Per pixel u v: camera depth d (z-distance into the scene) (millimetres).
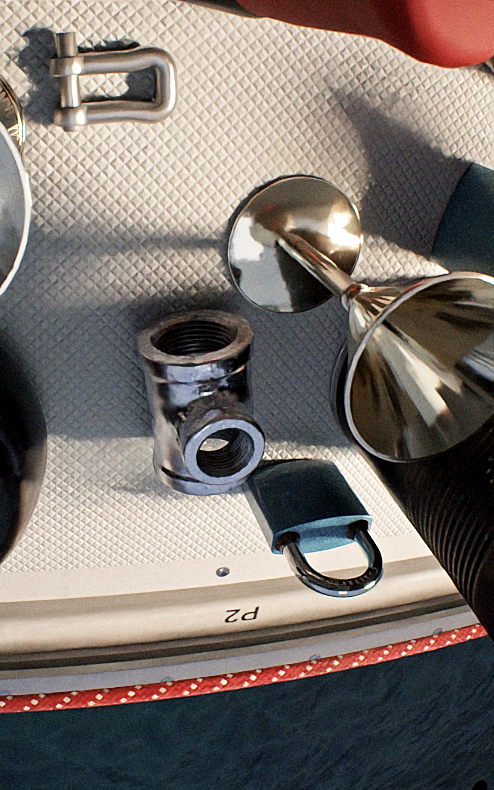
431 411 194
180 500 319
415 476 235
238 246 256
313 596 407
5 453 218
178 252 255
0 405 224
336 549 365
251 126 236
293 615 411
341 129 243
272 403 302
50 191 233
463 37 112
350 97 237
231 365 234
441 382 196
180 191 243
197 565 347
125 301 261
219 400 238
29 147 223
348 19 133
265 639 406
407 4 107
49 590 334
